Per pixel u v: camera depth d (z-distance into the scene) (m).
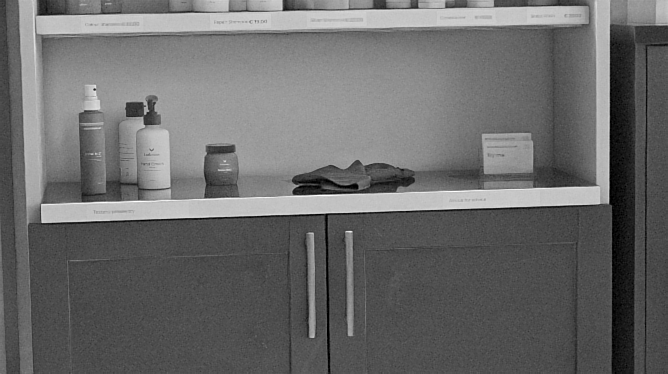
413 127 3.023
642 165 2.784
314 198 2.704
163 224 2.683
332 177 2.800
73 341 2.692
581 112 2.865
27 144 2.663
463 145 3.038
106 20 2.694
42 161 2.802
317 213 2.707
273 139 2.993
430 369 2.773
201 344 2.719
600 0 2.756
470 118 3.034
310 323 2.687
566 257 2.781
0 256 2.982
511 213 2.754
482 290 2.769
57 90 2.934
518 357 2.790
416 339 2.764
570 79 2.928
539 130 3.053
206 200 2.682
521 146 2.915
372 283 2.744
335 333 2.739
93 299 2.689
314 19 2.737
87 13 2.740
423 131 3.026
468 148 3.040
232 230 2.698
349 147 3.012
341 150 3.011
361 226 2.724
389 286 2.748
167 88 2.958
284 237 2.710
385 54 3.001
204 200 2.681
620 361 2.899
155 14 2.704
